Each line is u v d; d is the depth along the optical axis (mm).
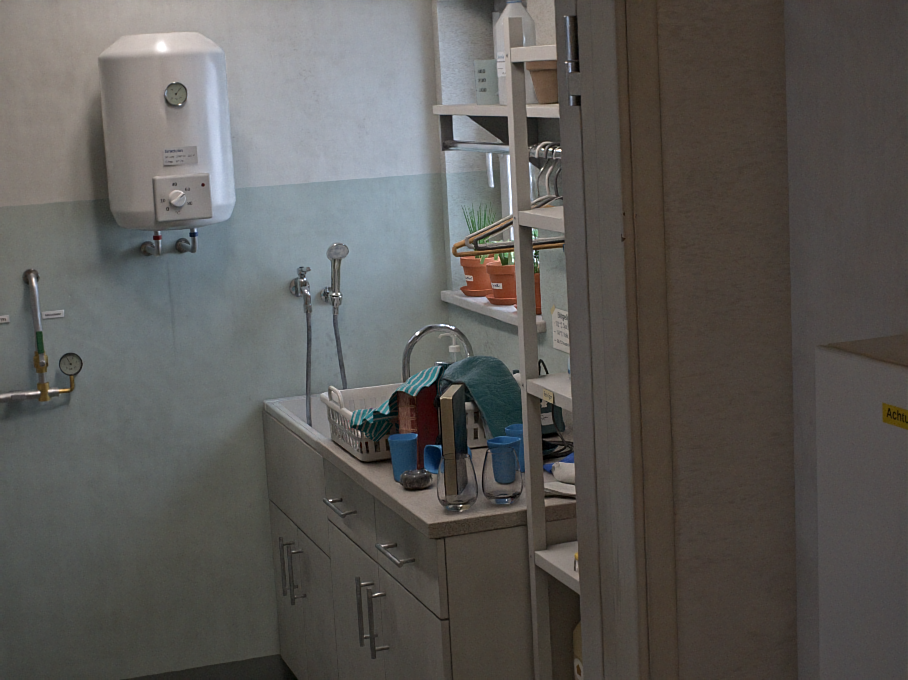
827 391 1414
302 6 4782
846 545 1411
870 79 1474
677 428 1623
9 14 4517
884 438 1339
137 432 4793
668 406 1614
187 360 4813
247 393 4886
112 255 4700
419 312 5028
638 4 1546
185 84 4352
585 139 1660
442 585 3434
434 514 3465
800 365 1641
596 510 1788
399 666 3779
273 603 5001
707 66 1580
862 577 1392
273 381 4907
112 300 4718
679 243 1596
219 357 4843
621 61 1548
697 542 1648
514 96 3291
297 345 4916
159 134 4353
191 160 4382
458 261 4994
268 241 4844
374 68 4878
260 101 4780
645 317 1593
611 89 1562
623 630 1669
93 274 4690
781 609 1692
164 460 4831
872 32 1463
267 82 4779
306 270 4763
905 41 1418
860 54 1485
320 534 4372
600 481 1715
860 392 1366
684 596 1652
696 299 1610
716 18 1577
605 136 1586
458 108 3978
